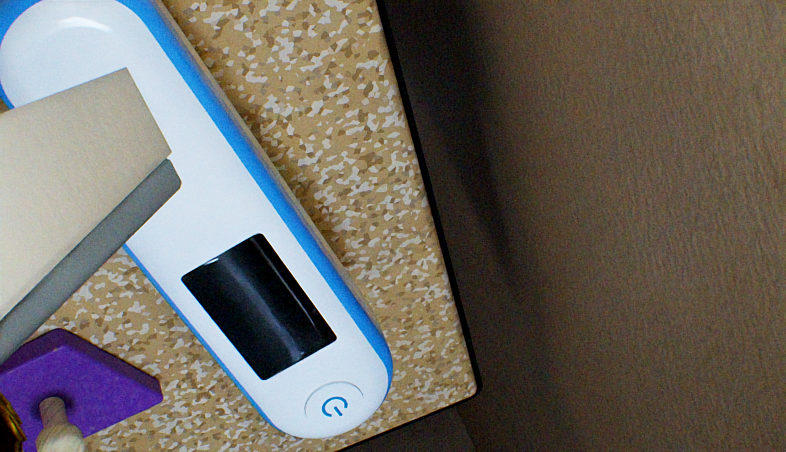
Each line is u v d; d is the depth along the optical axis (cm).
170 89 29.0
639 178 26.5
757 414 24.8
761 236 21.0
